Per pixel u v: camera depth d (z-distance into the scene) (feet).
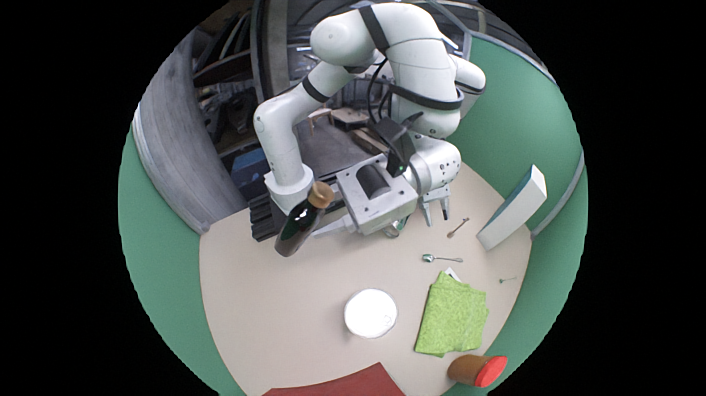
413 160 0.631
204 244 1.083
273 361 0.540
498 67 0.794
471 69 0.572
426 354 0.622
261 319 0.768
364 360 0.638
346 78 0.782
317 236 0.670
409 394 0.347
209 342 0.392
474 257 1.153
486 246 1.176
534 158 0.994
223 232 1.221
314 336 0.751
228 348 0.478
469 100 0.858
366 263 1.156
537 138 0.815
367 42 0.349
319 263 1.137
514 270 0.957
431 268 1.117
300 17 9.318
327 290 0.997
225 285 0.877
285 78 2.074
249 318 0.747
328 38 0.320
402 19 0.211
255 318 0.761
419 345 0.643
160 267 0.337
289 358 0.593
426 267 1.126
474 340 0.557
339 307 0.916
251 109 2.941
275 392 0.262
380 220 0.619
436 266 1.127
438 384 0.358
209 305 0.693
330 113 8.194
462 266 1.105
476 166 2.112
